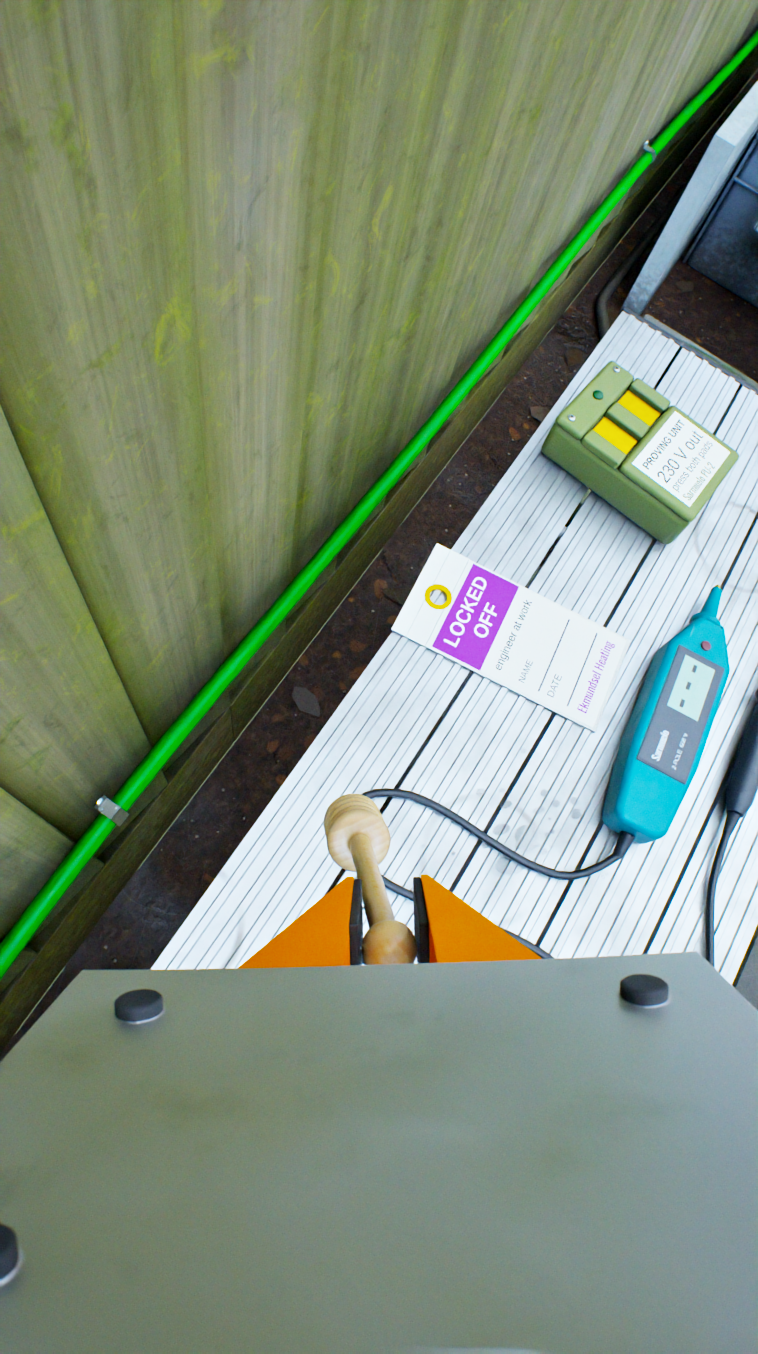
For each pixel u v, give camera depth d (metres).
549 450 0.579
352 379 0.590
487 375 1.065
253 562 0.647
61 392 0.306
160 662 0.594
